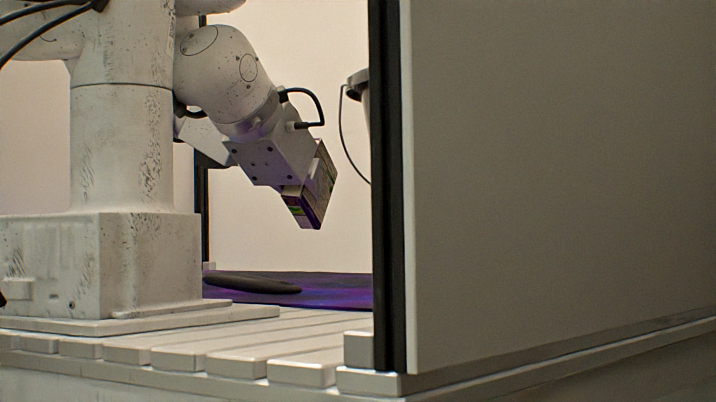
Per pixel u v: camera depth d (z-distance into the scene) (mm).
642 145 654
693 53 750
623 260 619
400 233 433
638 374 674
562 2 561
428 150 440
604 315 592
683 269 711
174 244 687
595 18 599
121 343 572
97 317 632
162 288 674
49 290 657
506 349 492
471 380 481
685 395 1281
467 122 469
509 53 506
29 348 629
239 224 1674
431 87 445
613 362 639
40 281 662
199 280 720
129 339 605
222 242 1701
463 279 461
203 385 517
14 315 675
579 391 596
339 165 1527
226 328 655
